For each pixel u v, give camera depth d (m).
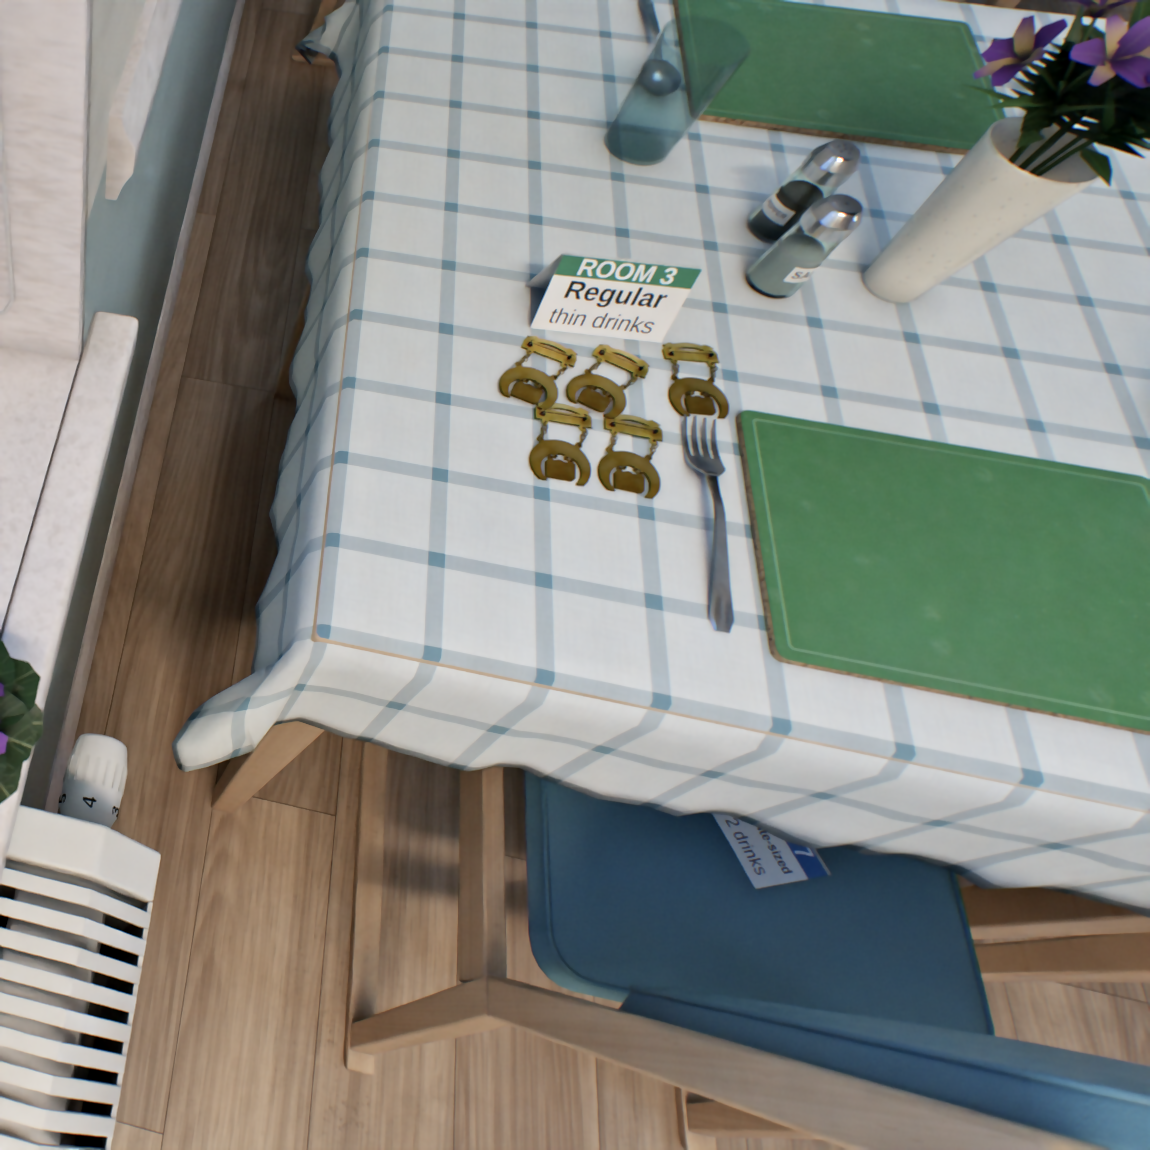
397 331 0.715
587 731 0.606
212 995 1.154
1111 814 0.543
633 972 0.750
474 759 0.677
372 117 0.844
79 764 0.685
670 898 0.772
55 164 0.466
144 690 1.351
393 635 0.591
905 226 0.694
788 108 0.829
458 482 0.647
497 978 0.764
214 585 1.433
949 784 0.555
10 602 0.523
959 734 0.556
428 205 0.782
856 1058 0.448
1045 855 0.606
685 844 0.789
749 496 0.635
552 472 0.647
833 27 0.887
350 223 0.792
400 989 1.156
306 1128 1.084
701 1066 0.504
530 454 0.655
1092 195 0.780
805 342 0.705
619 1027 0.584
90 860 0.566
